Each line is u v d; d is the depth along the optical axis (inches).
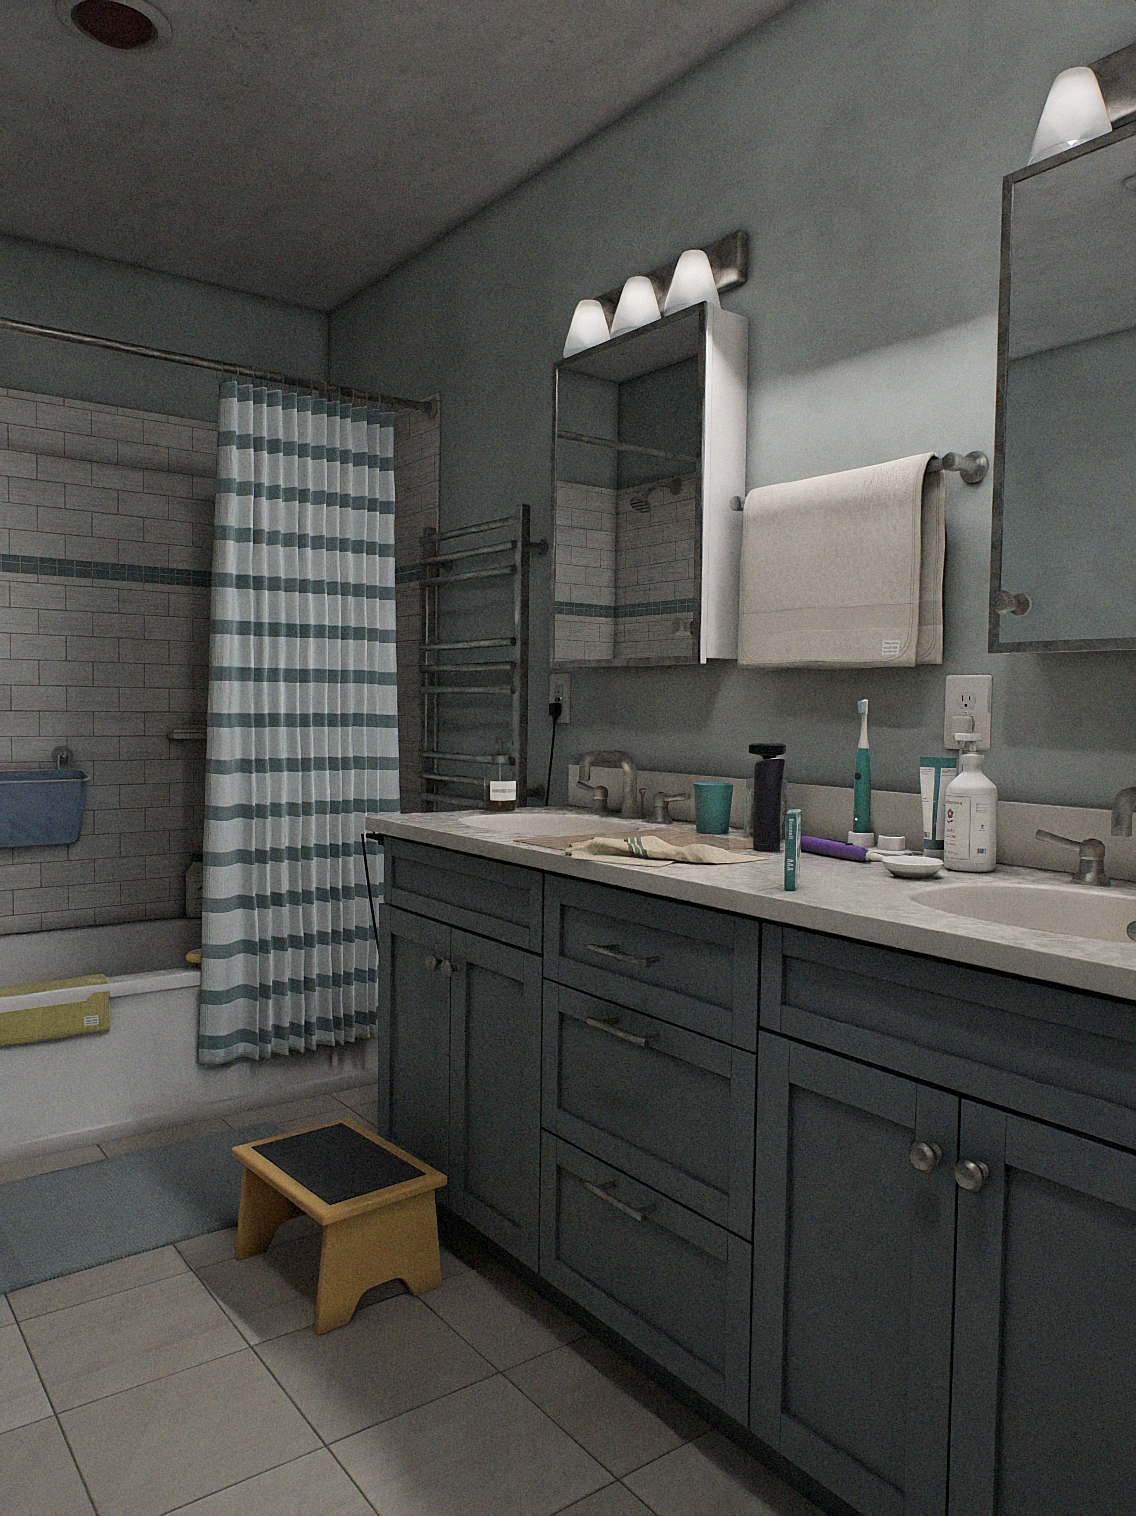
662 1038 63.53
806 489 76.99
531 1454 63.21
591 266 101.50
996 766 69.24
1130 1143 41.86
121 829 134.51
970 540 70.43
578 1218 70.93
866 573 72.84
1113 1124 42.38
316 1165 81.64
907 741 74.56
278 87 93.62
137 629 134.53
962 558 70.92
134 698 134.70
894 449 74.99
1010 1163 45.91
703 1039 60.77
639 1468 62.26
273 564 113.26
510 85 92.82
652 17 83.40
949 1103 48.22
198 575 138.62
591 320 94.92
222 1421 65.71
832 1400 54.23
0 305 124.21
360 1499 59.42
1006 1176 46.27
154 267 132.94
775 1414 56.90
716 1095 60.45
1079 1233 43.87
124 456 132.67
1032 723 67.23
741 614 82.03
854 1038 52.36
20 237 124.83
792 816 56.81
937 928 47.73
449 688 116.13
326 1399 67.91
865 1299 52.49
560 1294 78.18
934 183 72.10
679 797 87.74
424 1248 80.05
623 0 81.44
